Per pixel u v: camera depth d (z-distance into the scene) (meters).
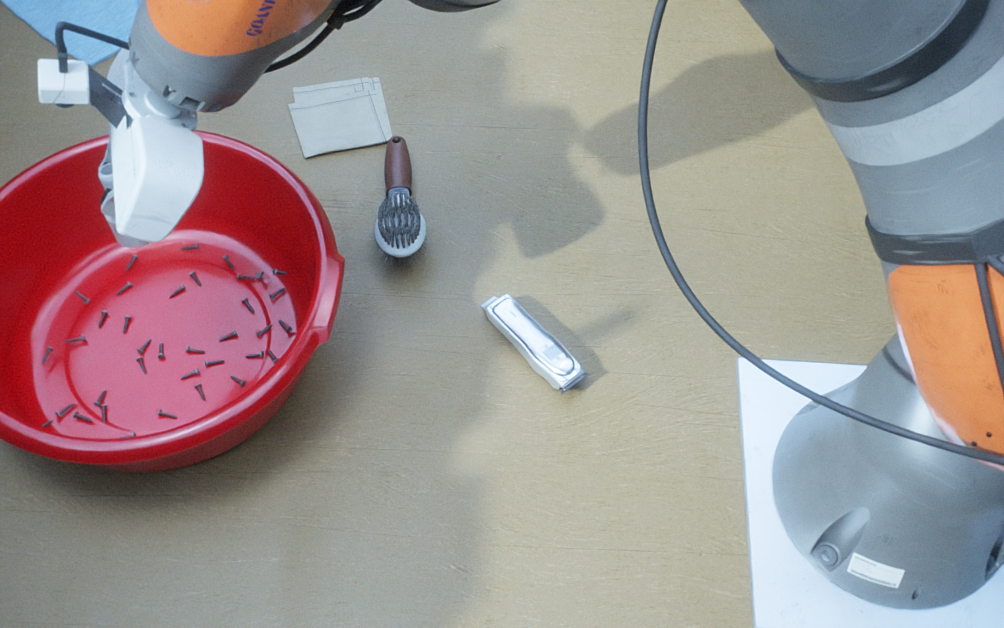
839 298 1.253
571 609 1.054
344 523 1.094
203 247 1.267
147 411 1.151
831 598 1.055
